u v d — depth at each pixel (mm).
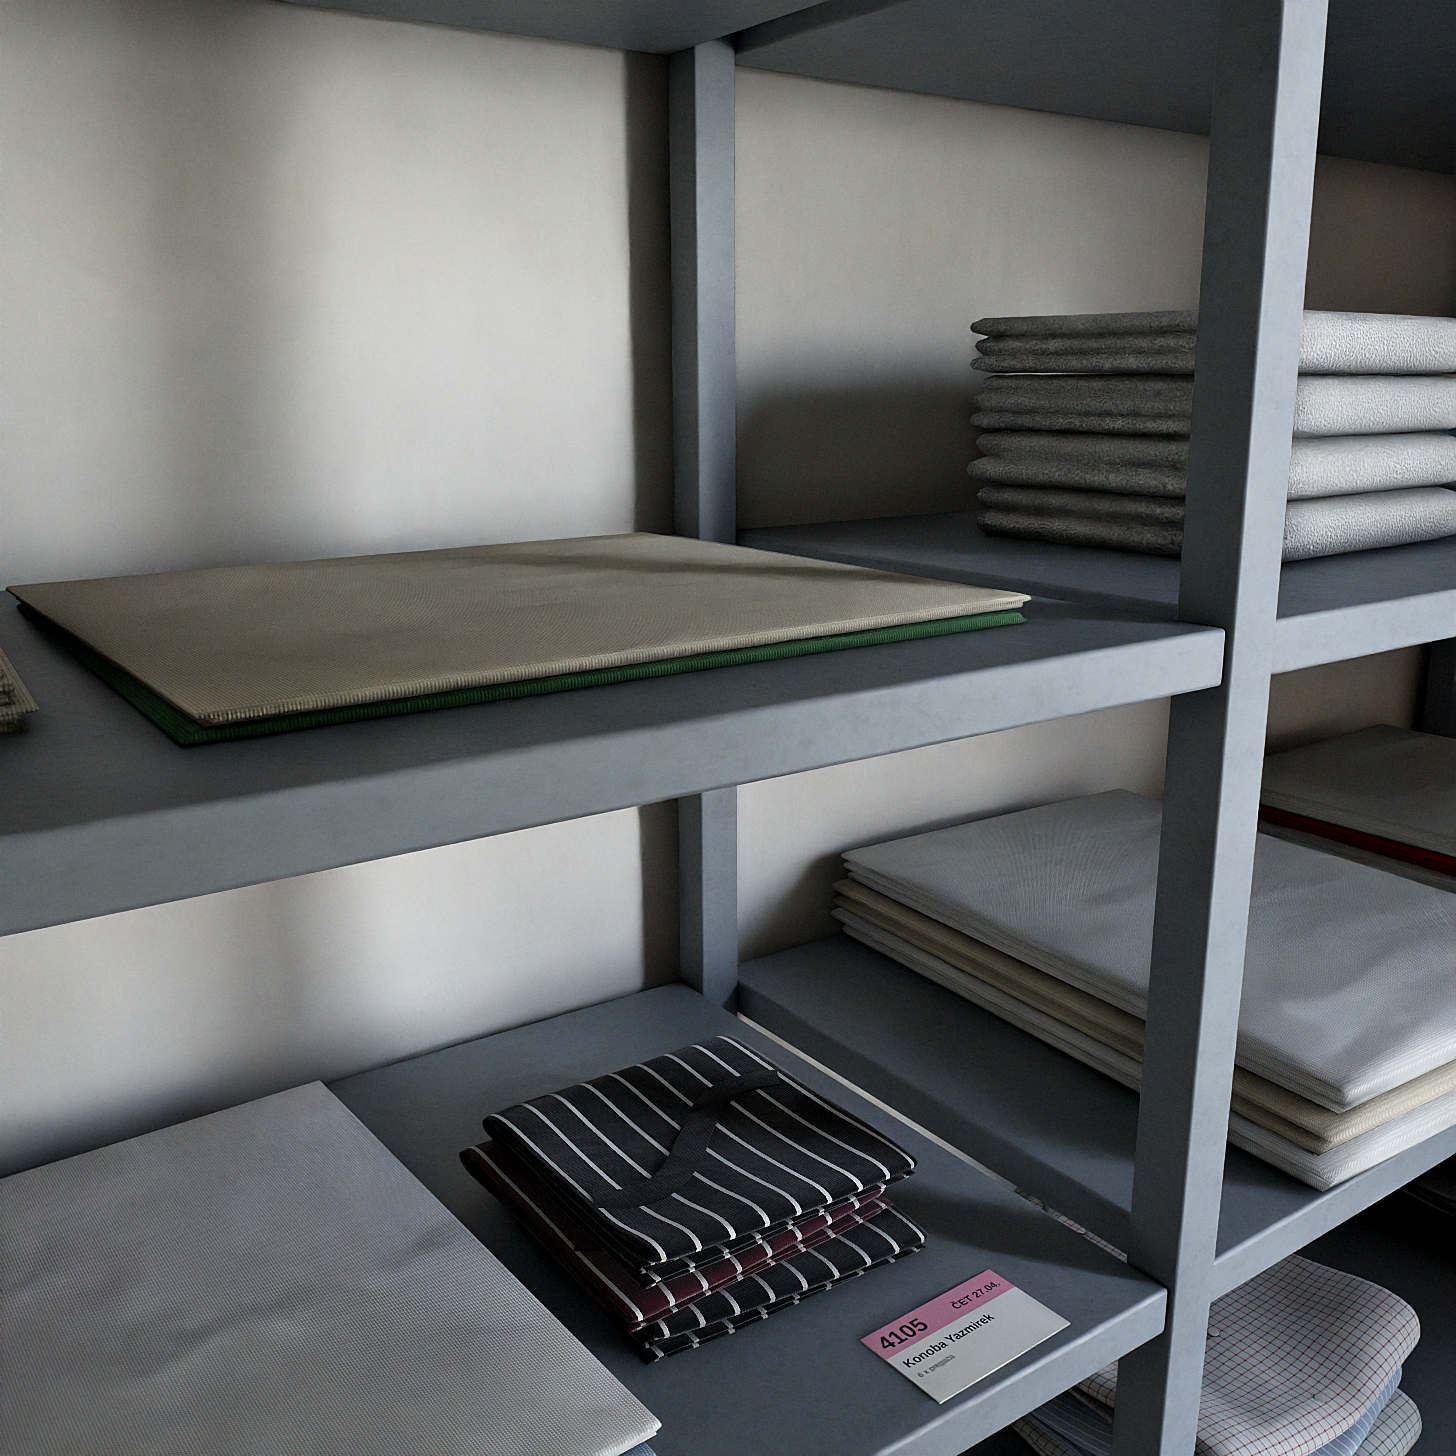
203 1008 973
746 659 607
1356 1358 1118
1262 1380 1108
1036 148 1262
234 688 505
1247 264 655
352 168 918
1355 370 935
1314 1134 866
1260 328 656
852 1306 772
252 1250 765
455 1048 1070
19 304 822
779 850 1251
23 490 844
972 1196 875
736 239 1099
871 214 1170
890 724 573
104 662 593
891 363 1214
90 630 621
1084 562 930
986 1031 1095
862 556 974
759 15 897
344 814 443
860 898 1236
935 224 1211
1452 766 1518
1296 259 662
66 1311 713
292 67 884
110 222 842
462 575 783
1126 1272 799
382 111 922
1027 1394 725
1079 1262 809
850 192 1153
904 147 1176
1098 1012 1008
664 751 510
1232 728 706
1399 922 1088
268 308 905
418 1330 701
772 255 1121
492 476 1020
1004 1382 713
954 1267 805
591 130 1010
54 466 851
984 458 1068
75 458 857
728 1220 754
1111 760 1496
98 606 685
